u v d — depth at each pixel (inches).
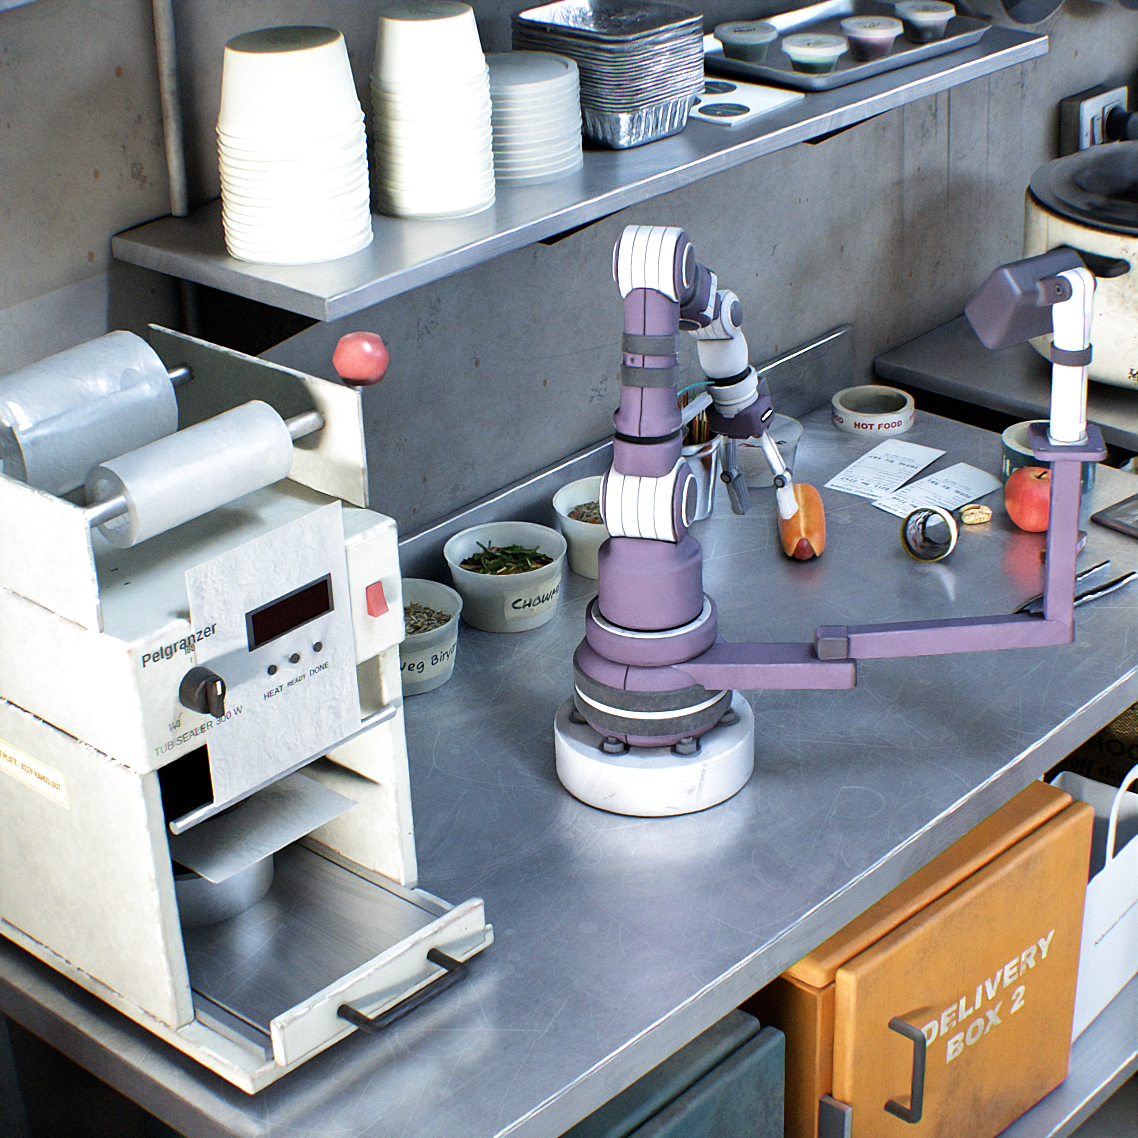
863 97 87.91
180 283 79.25
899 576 93.66
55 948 70.76
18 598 64.51
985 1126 95.08
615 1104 77.88
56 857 68.47
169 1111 67.45
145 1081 67.77
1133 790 112.65
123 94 75.58
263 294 72.30
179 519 64.21
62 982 71.63
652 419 75.34
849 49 94.26
